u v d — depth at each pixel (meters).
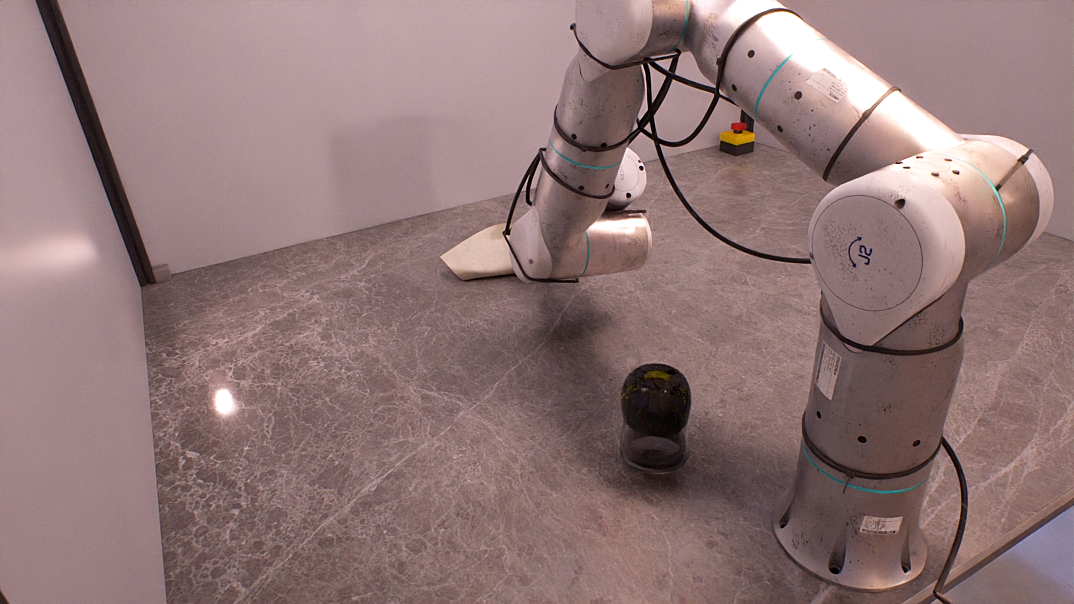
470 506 0.847
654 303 1.258
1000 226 0.566
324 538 0.814
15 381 0.482
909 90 1.607
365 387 1.077
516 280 1.367
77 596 0.472
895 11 1.584
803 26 0.703
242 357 1.172
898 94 0.651
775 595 0.715
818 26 1.776
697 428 0.951
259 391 1.082
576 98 0.860
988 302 1.200
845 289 0.595
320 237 1.601
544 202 0.981
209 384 1.107
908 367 0.600
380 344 1.185
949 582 0.771
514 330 1.202
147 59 1.302
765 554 0.761
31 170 0.740
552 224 0.990
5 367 0.471
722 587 0.727
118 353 0.928
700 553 0.767
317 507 0.859
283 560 0.789
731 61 0.724
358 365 1.132
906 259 0.540
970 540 0.762
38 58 1.015
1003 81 1.422
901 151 0.633
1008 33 1.389
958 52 1.486
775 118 0.703
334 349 1.179
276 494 0.882
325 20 1.422
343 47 1.460
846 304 0.599
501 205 1.728
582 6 0.787
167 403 1.067
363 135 1.554
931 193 0.539
